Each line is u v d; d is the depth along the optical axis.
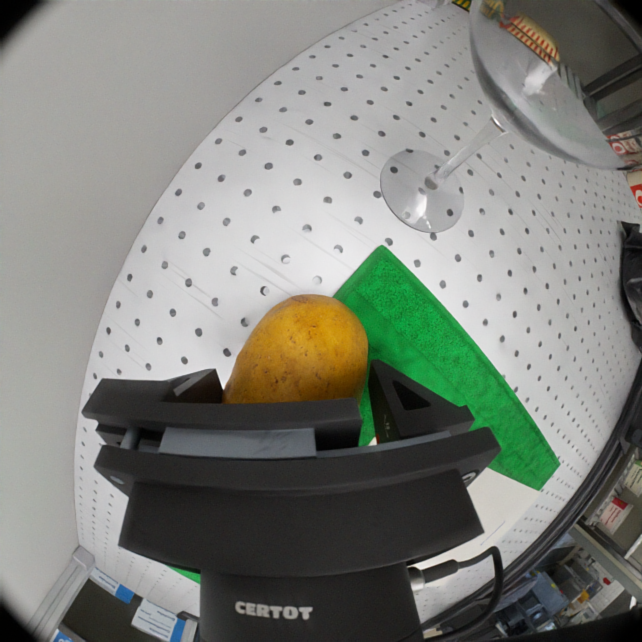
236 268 0.174
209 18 0.057
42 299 0.086
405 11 0.140
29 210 0.053
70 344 0.128
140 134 0.094
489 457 0.051
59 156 0.054
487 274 0.178
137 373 0.165
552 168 0.173
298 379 0.102
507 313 0.182
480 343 0.183
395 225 0.169
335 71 0.151
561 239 0.181
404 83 0.156
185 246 0.160
